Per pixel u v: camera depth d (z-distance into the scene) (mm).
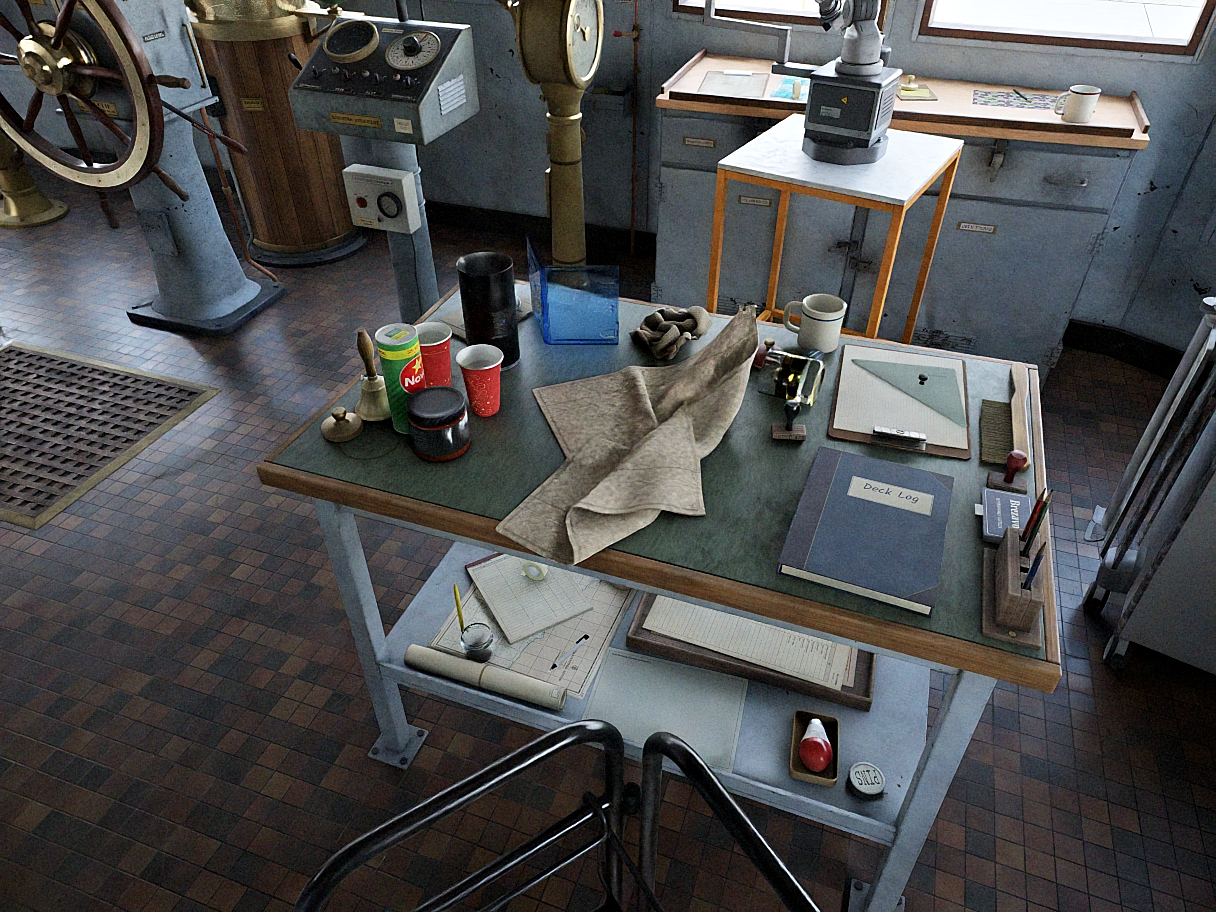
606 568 1204
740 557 1185
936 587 1109
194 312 3411
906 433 1382
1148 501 1985
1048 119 2598
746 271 3095
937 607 1111
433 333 1510
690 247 3116
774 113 2735
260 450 2785
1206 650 1937
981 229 2728
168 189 3157
